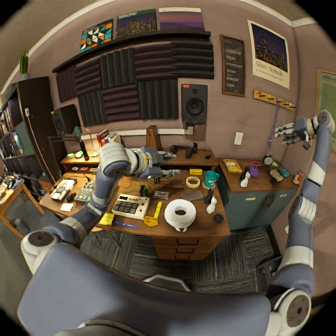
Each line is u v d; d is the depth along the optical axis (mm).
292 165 787
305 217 161
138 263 994
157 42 582
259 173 827
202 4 298
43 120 782
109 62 658
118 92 819
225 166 941
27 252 89
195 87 583
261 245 939
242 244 1027
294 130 258
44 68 619
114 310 51
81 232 260
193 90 601
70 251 100
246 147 968
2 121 547
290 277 62
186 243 666
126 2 312
